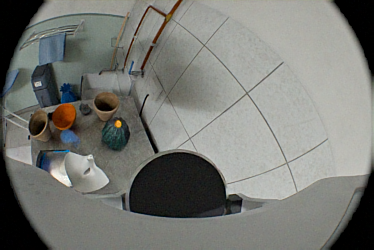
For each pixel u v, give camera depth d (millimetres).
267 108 227
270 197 232
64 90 794
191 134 411
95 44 798
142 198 52
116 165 381
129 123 510
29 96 413
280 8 127
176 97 434
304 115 166
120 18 719
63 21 289
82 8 343
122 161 404
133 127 512
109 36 830
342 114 90
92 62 955
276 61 188
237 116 284
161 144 570
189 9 308
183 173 66
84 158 307
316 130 146
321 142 137
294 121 185
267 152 239
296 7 91
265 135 239
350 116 68
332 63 85
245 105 264
